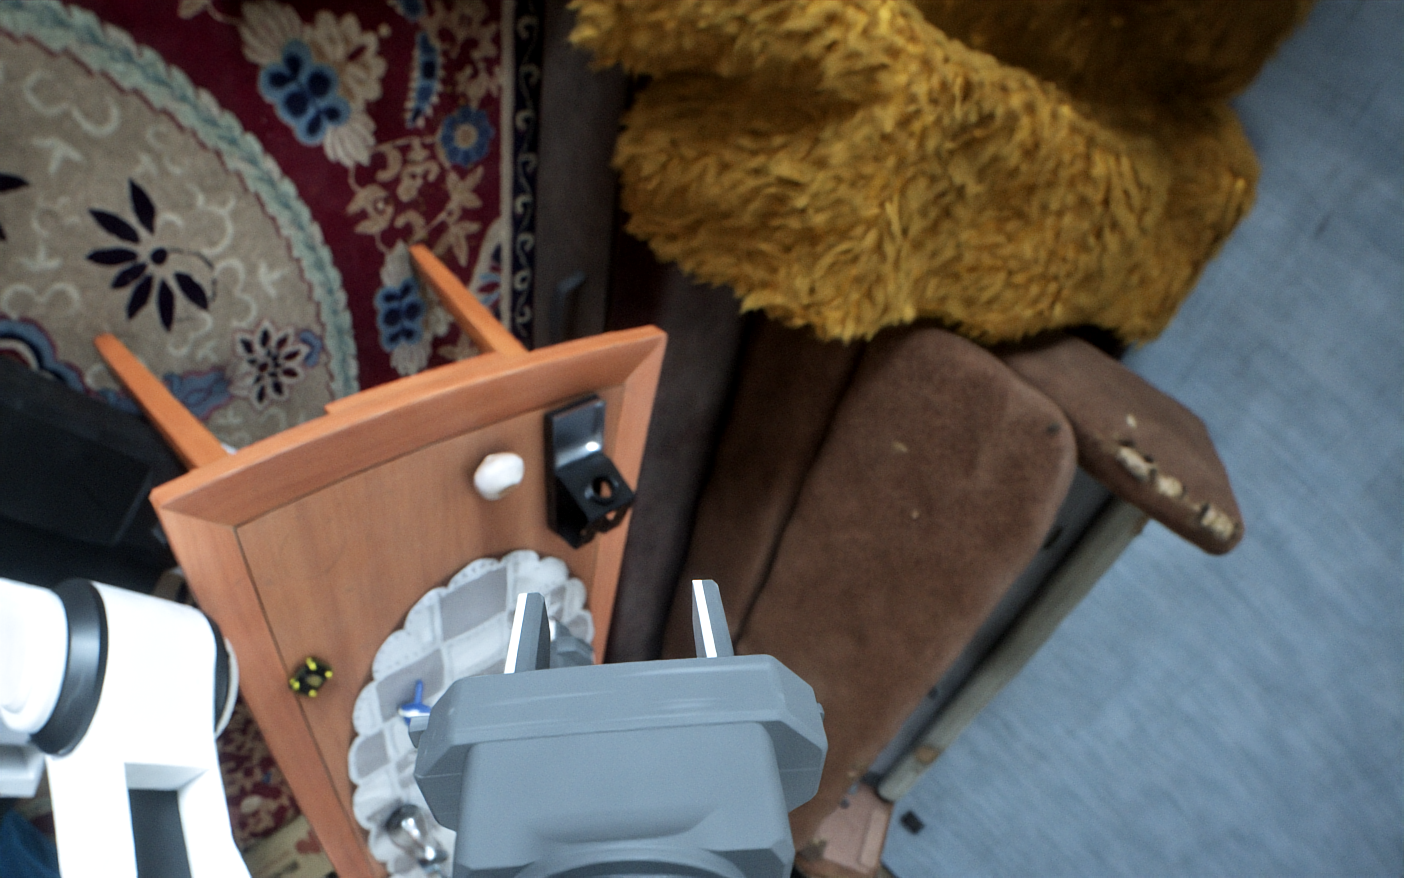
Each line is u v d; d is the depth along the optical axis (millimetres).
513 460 676
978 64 445
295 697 754
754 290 698
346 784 963
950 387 812
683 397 1014
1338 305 745
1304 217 699
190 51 438
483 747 182
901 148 497
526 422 689
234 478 493
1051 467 811
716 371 1012
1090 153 540
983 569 967
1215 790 1494
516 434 694
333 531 620
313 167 633
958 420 835
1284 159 664
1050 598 1312
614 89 635
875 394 874
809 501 1059
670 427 1057
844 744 1418
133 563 750
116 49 393
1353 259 686
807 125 514
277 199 638
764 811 170
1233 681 1309
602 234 819
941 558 990
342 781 950
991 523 908
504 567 861
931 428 861
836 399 932
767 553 1209
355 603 719
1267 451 984
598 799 172
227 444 869
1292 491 990
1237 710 1338
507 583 888
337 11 492
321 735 842
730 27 433
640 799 172
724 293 877
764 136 545
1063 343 883
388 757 996
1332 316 763
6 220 443
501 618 941
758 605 1284
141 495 665
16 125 385
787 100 507
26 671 387
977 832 2285
